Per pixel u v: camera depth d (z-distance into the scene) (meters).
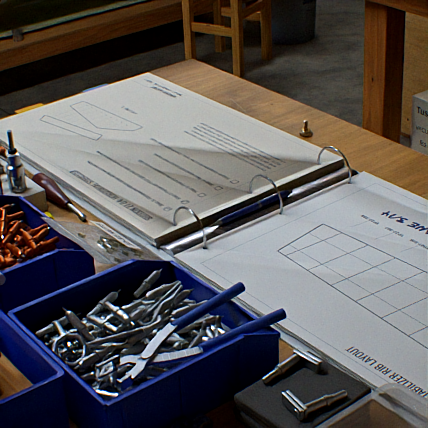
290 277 1.105
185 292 1.010
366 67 2.910
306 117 1.534
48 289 1.080
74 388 0.884
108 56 4.551
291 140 1.416
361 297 1.062
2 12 4.383
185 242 1.186
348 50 4.480
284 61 4.381
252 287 1.090
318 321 1.027
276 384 0.898
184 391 0.888
